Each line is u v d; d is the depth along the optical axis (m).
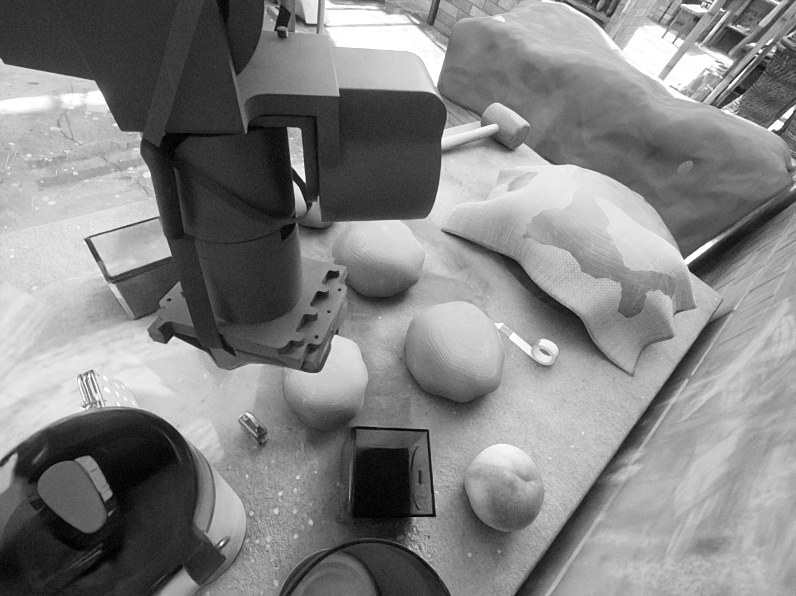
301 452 0.397
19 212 1.371
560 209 0.580
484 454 0.392
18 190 1.427
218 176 0.138
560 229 0.562
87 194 1.489
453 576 0.363
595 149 1.325
